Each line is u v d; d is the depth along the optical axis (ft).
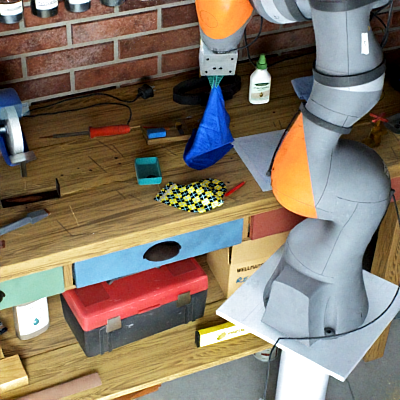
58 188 7.191
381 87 5.820
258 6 6.145
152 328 8.859
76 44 8.145
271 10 6.089
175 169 7.602
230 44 6.845
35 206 7.163
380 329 6.690
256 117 8.257
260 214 7.696
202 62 7.099
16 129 7.071
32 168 7.548
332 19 5.515
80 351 8.744
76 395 8.329
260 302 6.867
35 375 8.495
